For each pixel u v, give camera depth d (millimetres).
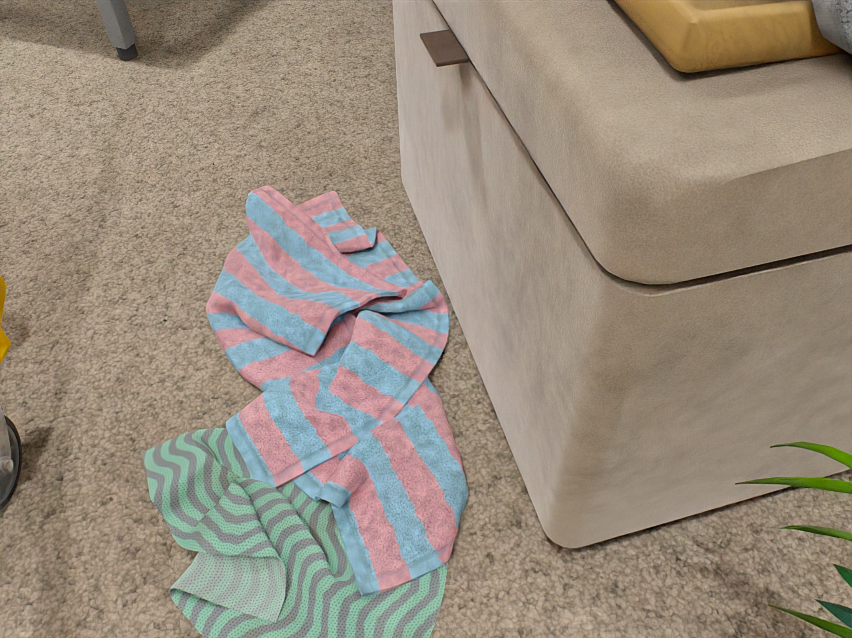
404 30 609
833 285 345
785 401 423
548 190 364
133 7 1178
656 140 278
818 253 328
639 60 315
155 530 567
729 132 278
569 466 431
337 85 1005
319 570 523
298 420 598
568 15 346
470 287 572
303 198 839
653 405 382
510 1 366
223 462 605
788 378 402
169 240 794
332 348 671
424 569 536
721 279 317
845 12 275
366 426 603
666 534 559
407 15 586
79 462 608
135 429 630
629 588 532
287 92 994
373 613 520
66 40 1106
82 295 739
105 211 829
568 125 314
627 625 514
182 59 1060
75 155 903
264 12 1157
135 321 715
